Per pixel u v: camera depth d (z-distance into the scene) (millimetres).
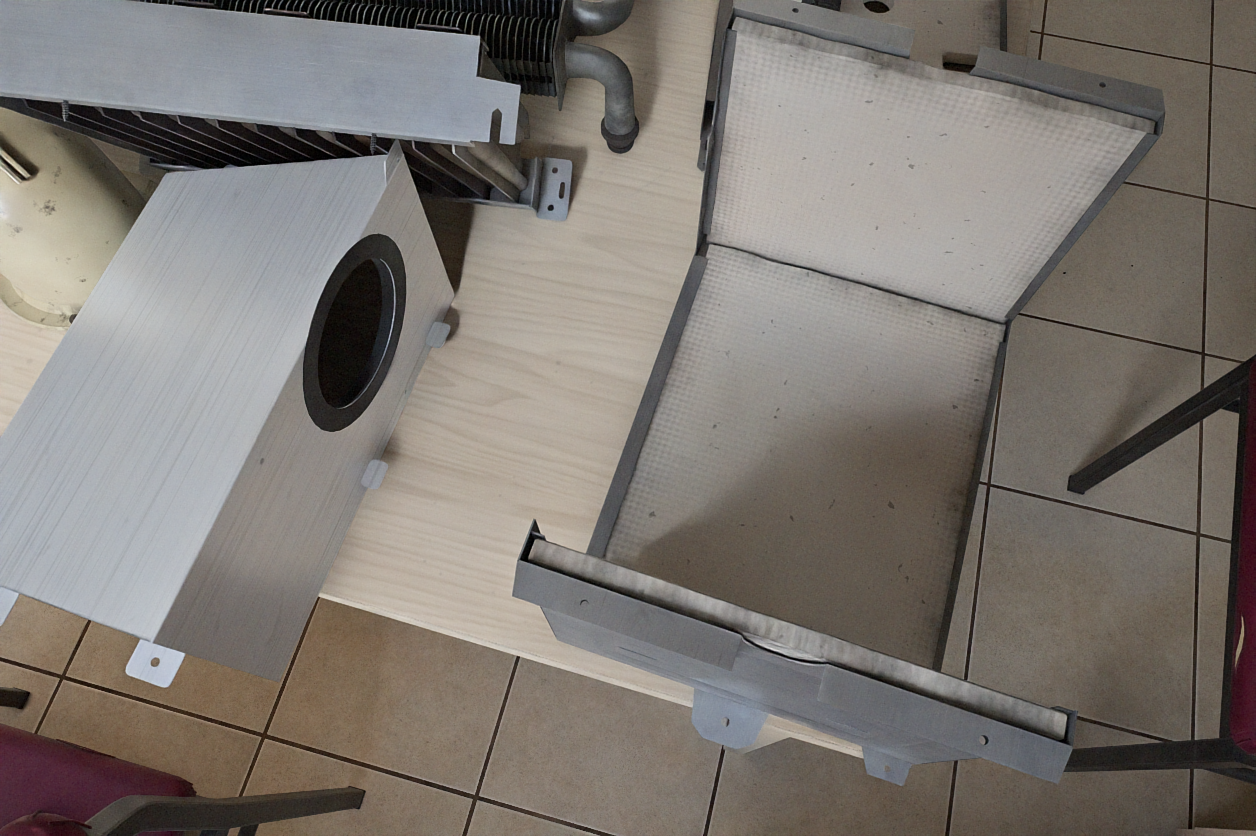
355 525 555
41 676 1254
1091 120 429
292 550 488
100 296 547
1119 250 1496
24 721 1232
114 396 488
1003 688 1236
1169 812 1176
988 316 594
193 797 772
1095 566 1298
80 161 564
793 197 551
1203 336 1436
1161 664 1246
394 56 443
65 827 571
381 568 545
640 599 346
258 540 448
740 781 1195
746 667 394
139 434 461
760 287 603
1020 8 708
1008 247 528
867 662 335
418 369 590
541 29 575
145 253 549
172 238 543
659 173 652
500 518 556
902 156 490
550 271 622
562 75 592
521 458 571
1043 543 1312
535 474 567
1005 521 1325
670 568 532
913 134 474
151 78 452
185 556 401
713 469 555
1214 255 1491
